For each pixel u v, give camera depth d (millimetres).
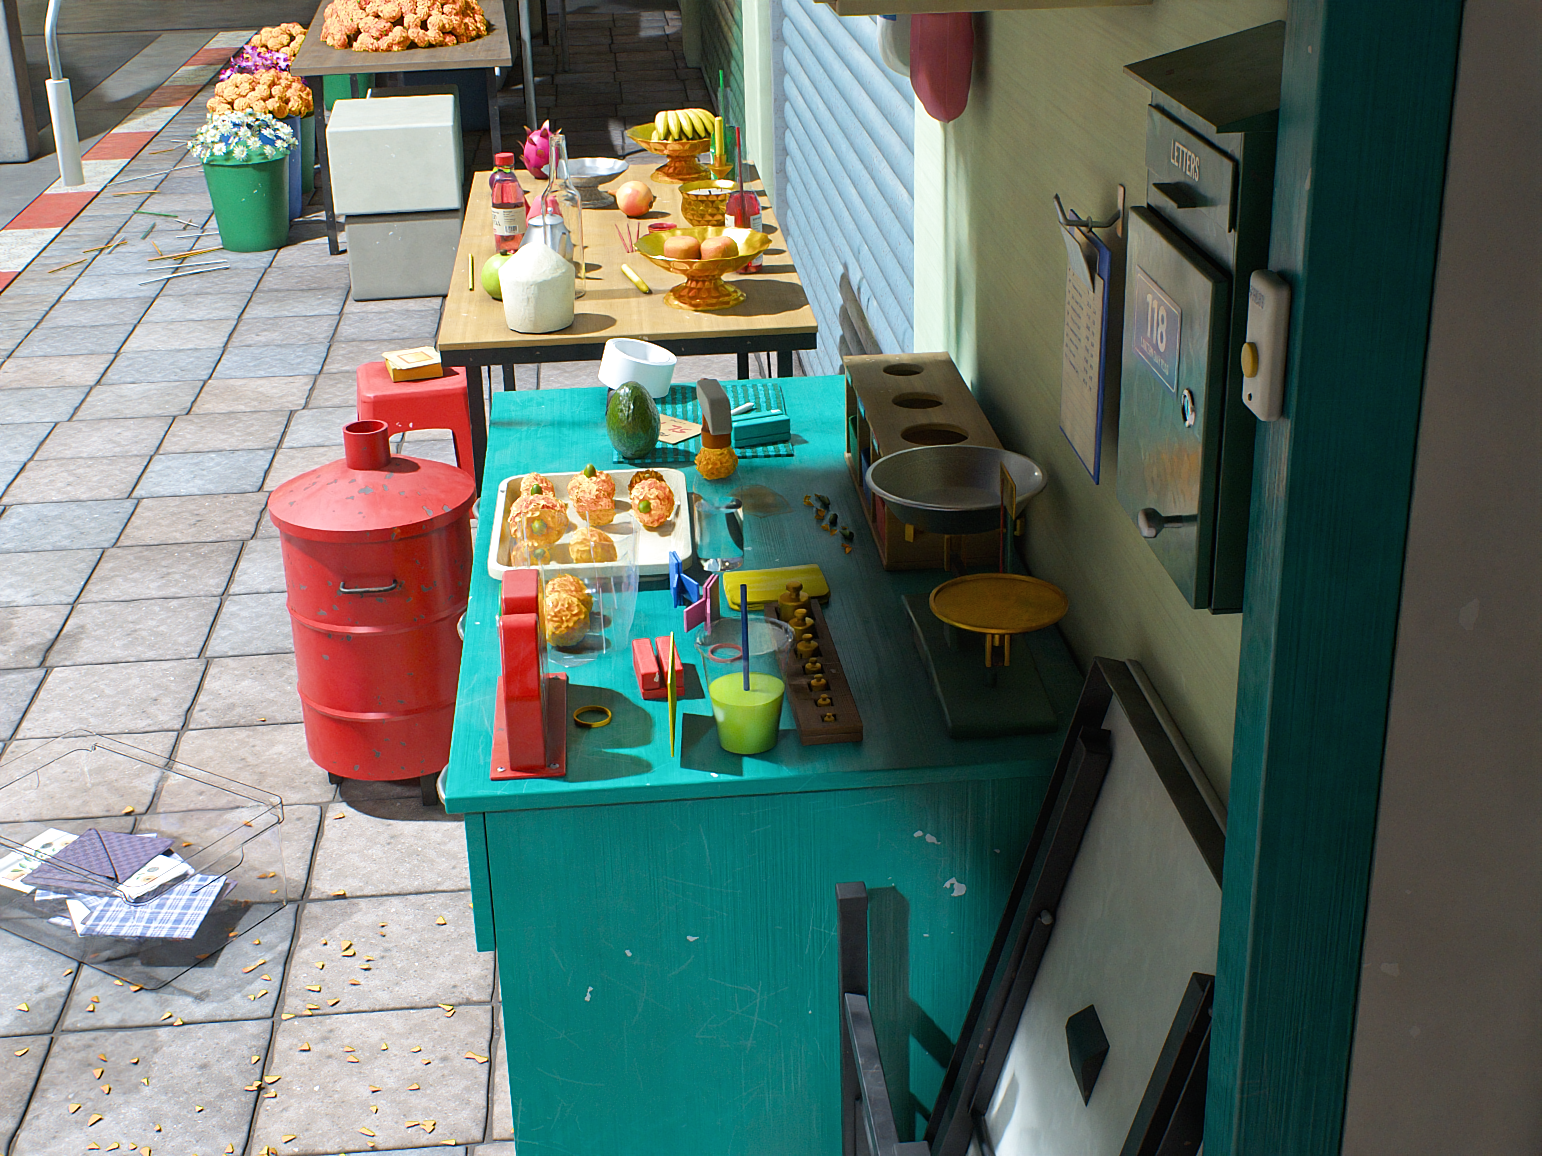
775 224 3843
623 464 2588
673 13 11834
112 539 4447
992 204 2349
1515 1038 1304
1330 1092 1311
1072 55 1912
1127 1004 1622
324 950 2948
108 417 5226
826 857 1881
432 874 3133
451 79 8550
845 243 4491
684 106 9080
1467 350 1115
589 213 3964
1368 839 1237
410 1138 2553
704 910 1892
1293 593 1167
